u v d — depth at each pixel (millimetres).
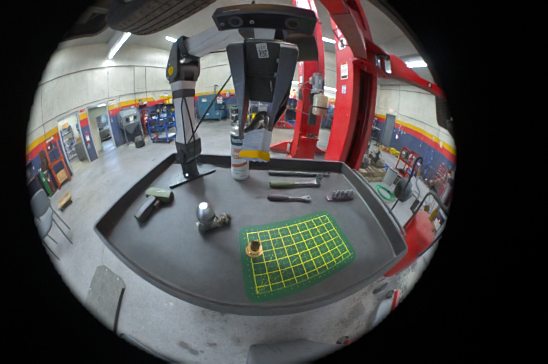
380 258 87
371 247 130
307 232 232
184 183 414
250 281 146
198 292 120
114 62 2049
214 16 75
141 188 346
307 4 742
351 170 384
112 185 1460
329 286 101
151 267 141
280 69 108
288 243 215
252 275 158
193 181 428
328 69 4469
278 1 1414
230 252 206
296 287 122
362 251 136
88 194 1055
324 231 224
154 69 4256
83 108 1529
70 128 2114
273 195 342
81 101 1342
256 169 505
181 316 270
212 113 6763
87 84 1328
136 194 319
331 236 206
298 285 125
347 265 125
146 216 252
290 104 6239
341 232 206
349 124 874
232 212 308
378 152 1413
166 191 323
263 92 168
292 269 159
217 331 207
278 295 114
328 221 247
